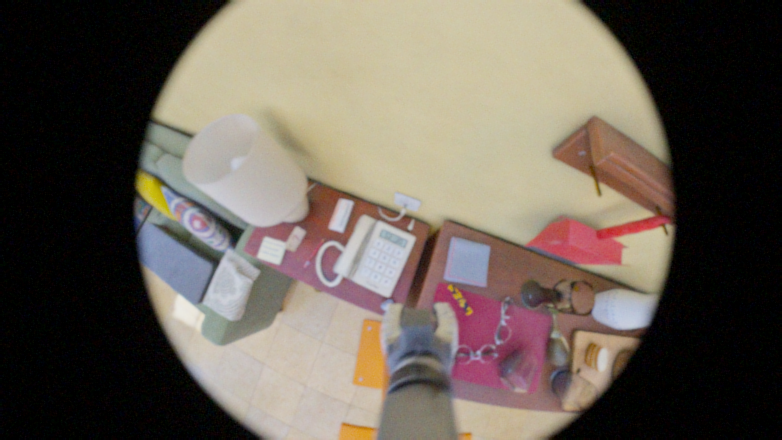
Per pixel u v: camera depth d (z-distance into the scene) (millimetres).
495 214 459
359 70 228
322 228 636
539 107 189
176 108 520
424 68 200
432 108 249
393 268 578
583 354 436
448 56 178
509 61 160
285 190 410
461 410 1015
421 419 70
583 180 251
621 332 452
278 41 210
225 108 420
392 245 591
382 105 273
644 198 203
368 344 1123
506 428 971
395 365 122
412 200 543
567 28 114
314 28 185
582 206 302
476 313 482
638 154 152
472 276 512
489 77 183
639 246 324
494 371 429
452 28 151
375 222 637
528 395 408
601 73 129
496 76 179
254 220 411
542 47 136
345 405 977
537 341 462
